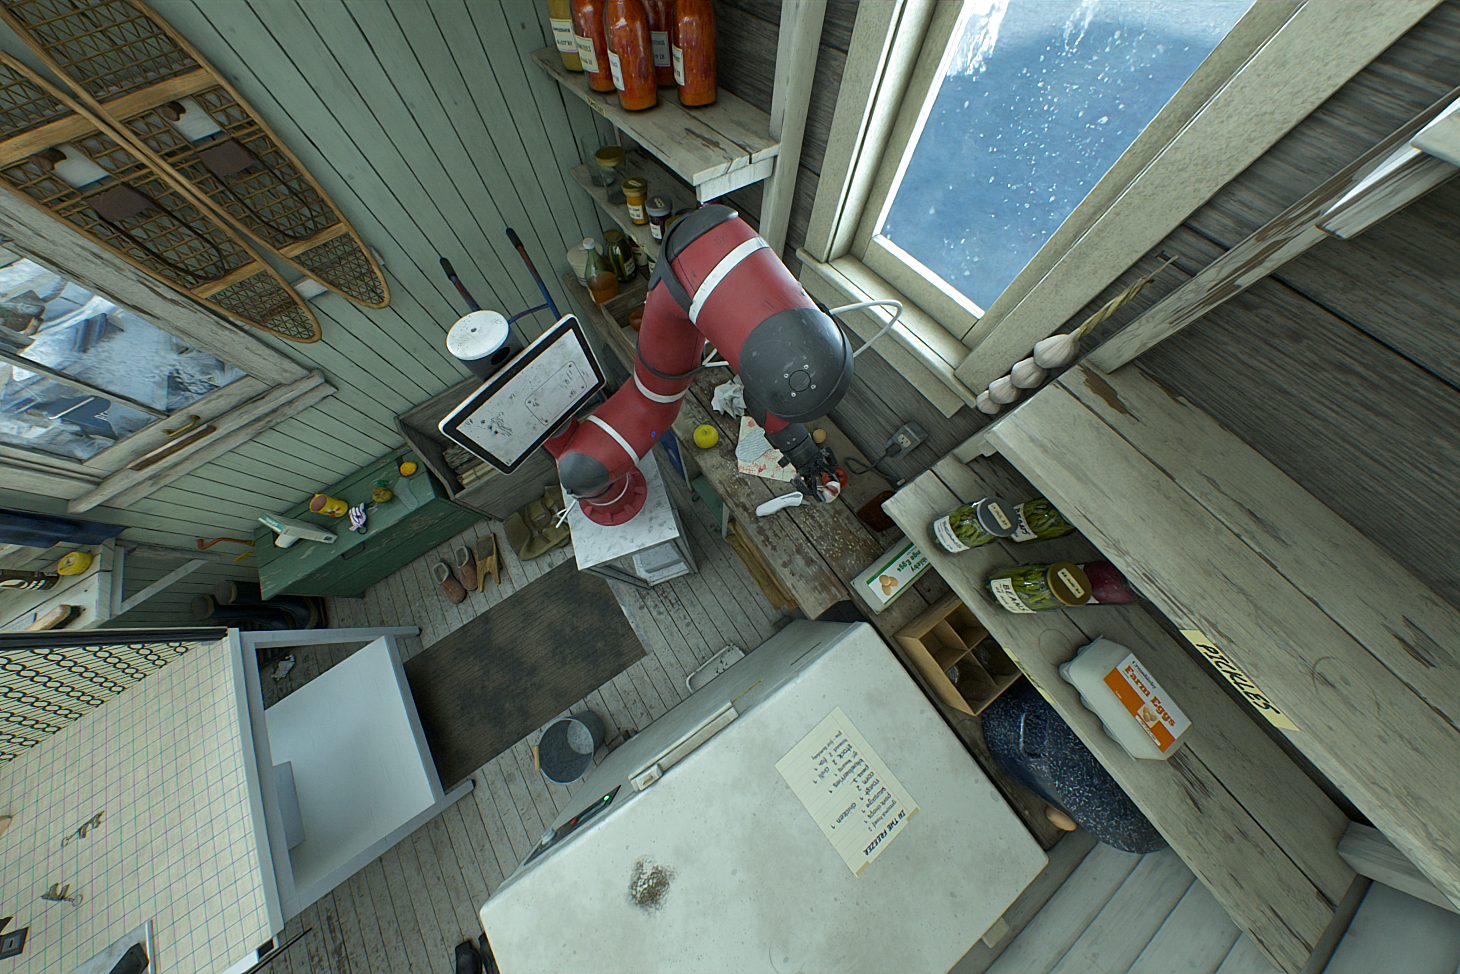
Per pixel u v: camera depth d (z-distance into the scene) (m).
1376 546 0.308
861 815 0.667
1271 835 0.429
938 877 0.625
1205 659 0.526
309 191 0.817
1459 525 0.276
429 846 1.371
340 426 1.340
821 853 0.647
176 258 0.764
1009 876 0.620
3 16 0.443
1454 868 0.217
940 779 0.685
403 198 0.936
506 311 1.388
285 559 1.391
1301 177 0.262
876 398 0.894
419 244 1.044
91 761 0.840
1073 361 0.485
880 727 0.726
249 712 0.915
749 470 1.020
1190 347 0.373
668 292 0.324
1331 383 0.301
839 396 0.312
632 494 0.936
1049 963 0.555
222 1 0.560
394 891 1.313
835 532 0.949
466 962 1.201
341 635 1.302
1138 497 0.335
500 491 1.696
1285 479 0.338
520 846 1.370
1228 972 0.426
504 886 0.661
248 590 1.493
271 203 0.772
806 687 0.760
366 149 0.820
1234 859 0.421
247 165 0.697
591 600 1.741
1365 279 0.260
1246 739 0.472
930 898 0.614
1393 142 0.192
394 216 0.956
